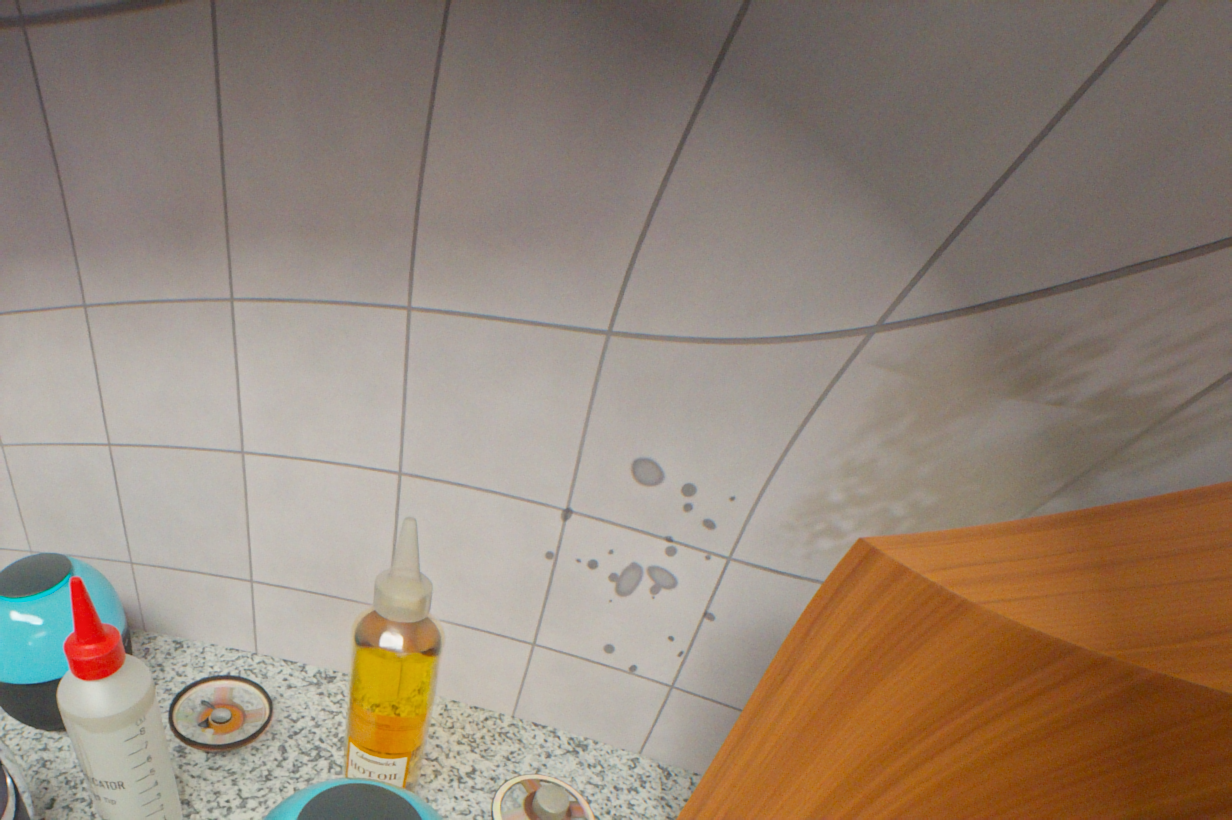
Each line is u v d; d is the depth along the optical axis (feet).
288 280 1.006
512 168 0.784
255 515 1.474
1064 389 0.787
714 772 1.154
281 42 0.790
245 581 1.640
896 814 0.715
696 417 0.912
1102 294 0.742
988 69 0.675
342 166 0.846
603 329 0.877
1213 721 0.527
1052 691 0.590
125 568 1.753
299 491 1.381
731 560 1.062
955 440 0.831
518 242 0.836
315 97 0.808
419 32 0.744
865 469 0.875
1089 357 0.770
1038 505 0.857
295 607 1.645
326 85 0.797
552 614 1.358
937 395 0.805
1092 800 0.569
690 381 0.879
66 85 0.905
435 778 1.517
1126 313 0.749
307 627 1.681
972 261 0.737
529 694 1.552
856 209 0.729
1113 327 0.755
